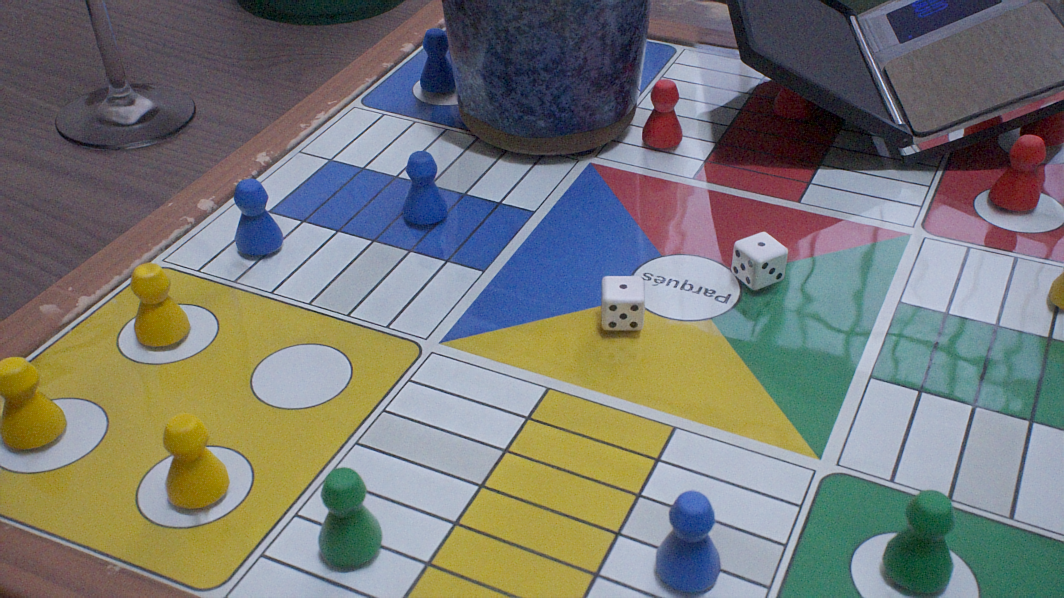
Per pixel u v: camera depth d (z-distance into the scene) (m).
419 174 0.430
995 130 0.457
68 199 0.482
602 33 0.443
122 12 0.621
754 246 0.403
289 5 0.605
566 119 0.463
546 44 0.440
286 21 0.612
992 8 0.509
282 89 0.556
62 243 0.458
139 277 0.374
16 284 0.437
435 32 0.512
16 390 0.340
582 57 0.446
